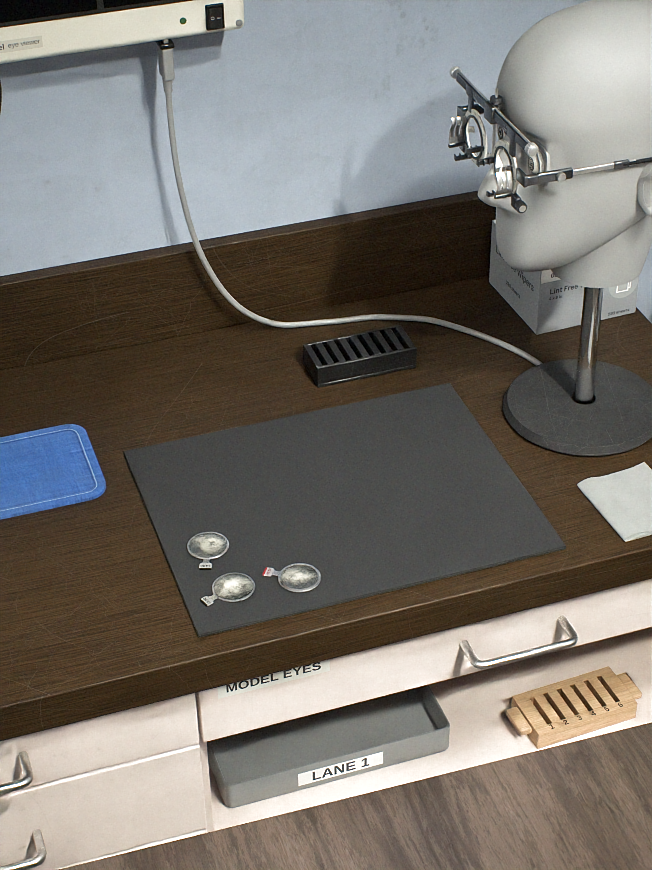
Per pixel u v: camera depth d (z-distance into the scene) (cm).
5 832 143.8
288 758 170.5
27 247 166.4
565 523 150.0
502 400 165.6
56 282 167.4
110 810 146.6
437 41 168.4
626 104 137.0
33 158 161.2
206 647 137.7
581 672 180.5
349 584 143.2
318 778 167.1
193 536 148.3
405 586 143.2
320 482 154.7
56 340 171.2
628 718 174.5
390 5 164.4
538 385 165.2
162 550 147.8
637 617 155.2
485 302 180.4
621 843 121.0
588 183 141.1
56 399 166.8
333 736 172.9
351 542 147.7
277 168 170.6
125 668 135.9
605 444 157.4
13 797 141.8
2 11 146.4
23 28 148.1
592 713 172.5
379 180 175.4
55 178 163.1
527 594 145.2
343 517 150.5
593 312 156.2
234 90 164.1
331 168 172.7
